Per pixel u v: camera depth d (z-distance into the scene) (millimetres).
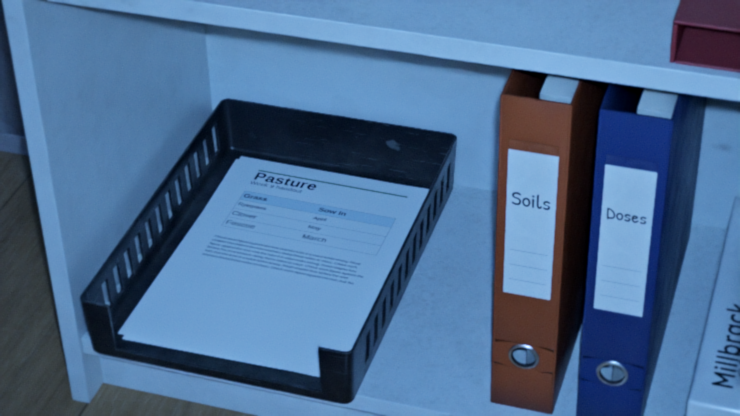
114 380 1529
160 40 1532
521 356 1438
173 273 1534
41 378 1543
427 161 1637
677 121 1204
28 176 1816
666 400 1388
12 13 1267
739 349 1361
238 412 1500
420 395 1400
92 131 1421
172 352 1446
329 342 1449
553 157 1221
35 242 1717
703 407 1309
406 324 1476
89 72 1395
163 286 1518
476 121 1599
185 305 1495
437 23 1177
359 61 1601
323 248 1560
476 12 1189
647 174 1204
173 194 1579
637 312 1283
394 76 1598
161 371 1501
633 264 1256
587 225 1391
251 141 1692
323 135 1659
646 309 1278
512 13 1187
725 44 1140
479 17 1183
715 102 1503
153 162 1565
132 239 1501
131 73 1481
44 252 1702
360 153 1657
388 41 1178
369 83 1613
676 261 1447
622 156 1202
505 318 1329
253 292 1509
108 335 1429
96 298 1444
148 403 1512
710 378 1333
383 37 1178
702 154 1540
